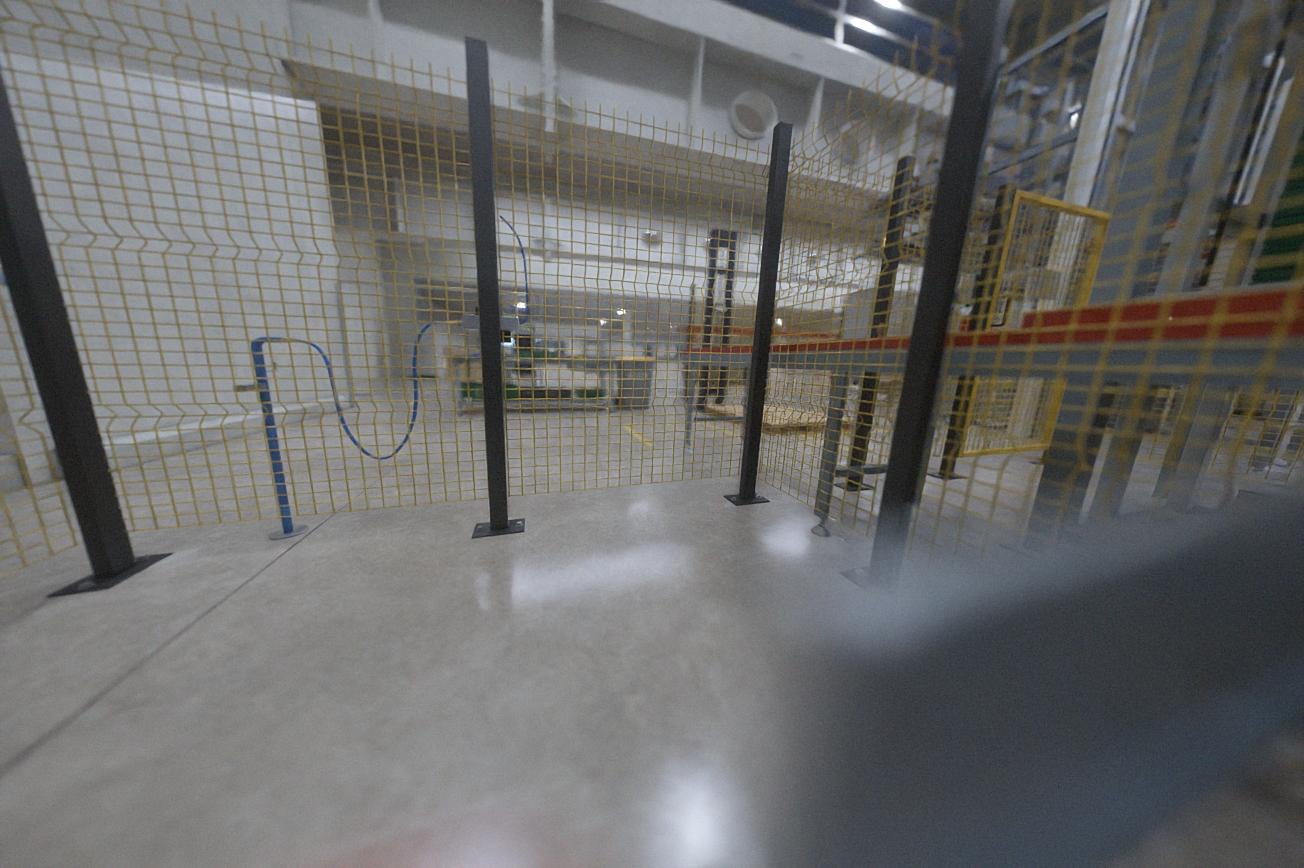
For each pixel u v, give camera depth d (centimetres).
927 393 84.8
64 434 88.1
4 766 52.6
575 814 48.3
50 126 167.3
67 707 61.5
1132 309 61.0
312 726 59.1
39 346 84.0
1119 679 8.8
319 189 380.0
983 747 7.2
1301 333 47.6
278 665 70.6
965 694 6.6
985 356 81.0
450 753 55.5
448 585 96.3
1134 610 8.2
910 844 7.1
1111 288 100.6
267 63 308.3
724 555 113.8
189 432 221.5
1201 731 12.1
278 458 117.4
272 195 310.4
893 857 7.0
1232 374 52.4
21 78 158.1
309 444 244.7
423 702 63.6
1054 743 8.3
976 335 78.0
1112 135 261.0
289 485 167.5
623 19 411.5
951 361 87.6
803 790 5.8
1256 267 92.7
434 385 773.2
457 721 60.4
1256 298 50.5
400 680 67.8
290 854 43.9
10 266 80.2
